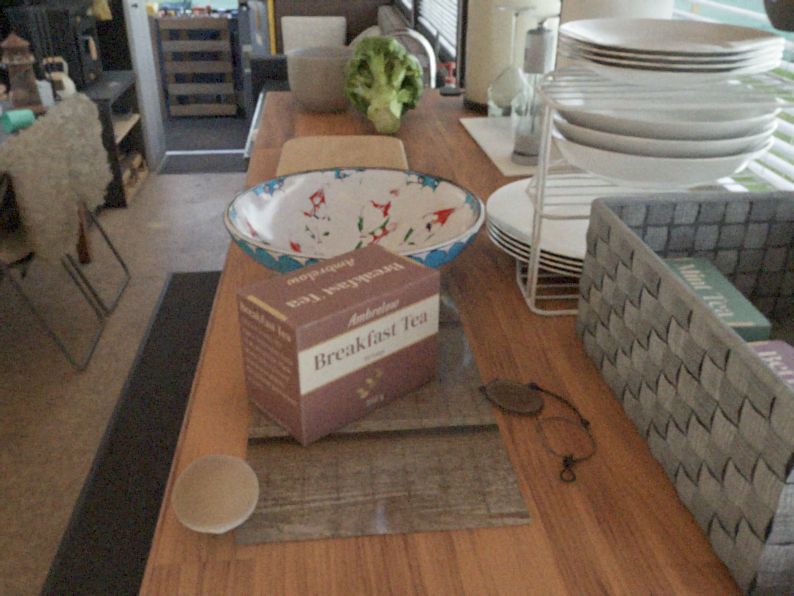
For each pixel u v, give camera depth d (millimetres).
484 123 1309
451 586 422
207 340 659
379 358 548
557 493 489
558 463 516
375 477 500
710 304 554
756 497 398
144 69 4740
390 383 567
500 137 1230
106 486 2232
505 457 519
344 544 449
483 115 1380
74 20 3966
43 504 2171
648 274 511
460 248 671
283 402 530
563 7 901
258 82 3115
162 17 5740
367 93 1276
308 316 498
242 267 793
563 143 700
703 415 447
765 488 387
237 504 430
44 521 2111
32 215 2431
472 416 561
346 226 820
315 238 801
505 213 823
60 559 1985
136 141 4764
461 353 640
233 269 788
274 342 511
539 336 669
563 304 723
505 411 569
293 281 544
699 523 461
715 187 964
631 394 556
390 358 556
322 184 831
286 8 4820
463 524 462
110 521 2105
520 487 494
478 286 756
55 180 2666
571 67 764
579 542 451
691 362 458
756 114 721
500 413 566
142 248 3798
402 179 830
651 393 518
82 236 3572
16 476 2277
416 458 518
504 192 869
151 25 5738
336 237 809
